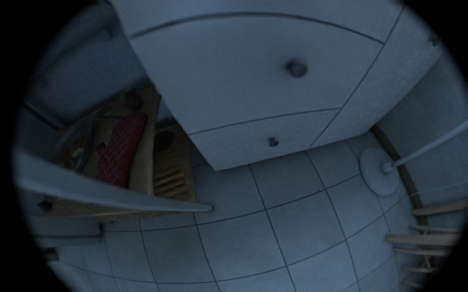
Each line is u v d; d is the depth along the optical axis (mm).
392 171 610
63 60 145
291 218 561
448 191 264
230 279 417
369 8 69
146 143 279
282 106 287
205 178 664
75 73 217
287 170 680
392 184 572
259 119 317
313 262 443
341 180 642
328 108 334
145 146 275
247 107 265
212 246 499
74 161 252
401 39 107
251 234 529
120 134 264
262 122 329
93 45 181
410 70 194
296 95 261
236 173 676
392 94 315
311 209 577
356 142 766
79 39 101
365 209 550
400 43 117
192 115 243
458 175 210
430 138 377
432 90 279
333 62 185
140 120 285
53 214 156
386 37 114
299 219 557
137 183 230
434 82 247
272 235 525
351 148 742
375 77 229
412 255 329
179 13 78
